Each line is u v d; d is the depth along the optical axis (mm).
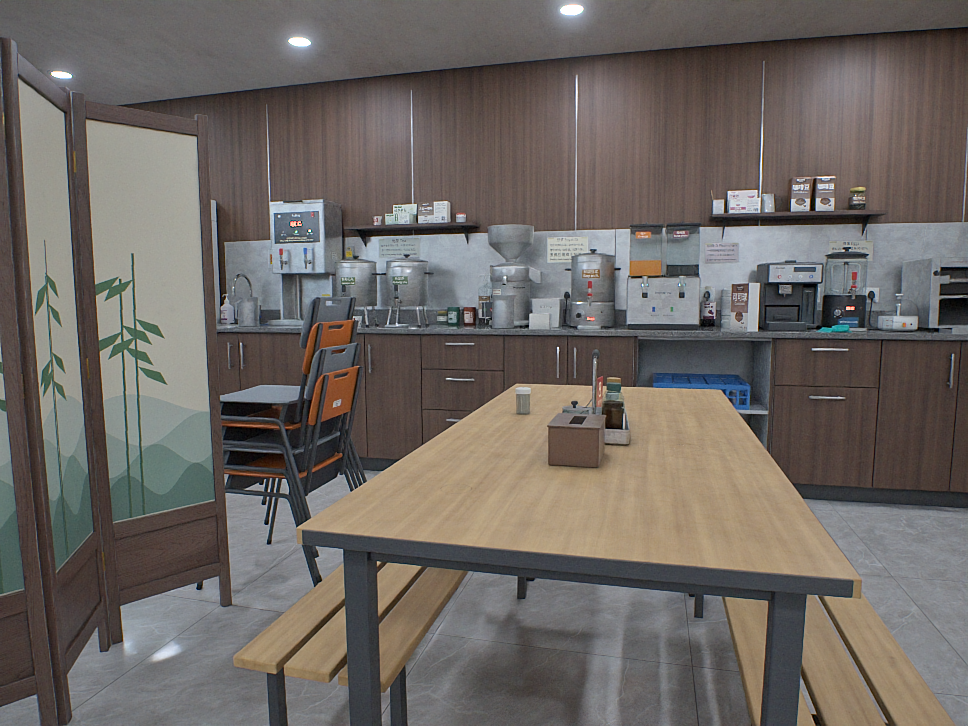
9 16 3231
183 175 2030
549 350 3570
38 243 1561
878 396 3181
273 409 2618
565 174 4044
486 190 4181
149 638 2015
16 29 3393
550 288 4139
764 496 1058
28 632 1507
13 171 1429
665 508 1004
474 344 3675
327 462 2488
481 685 1777
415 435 3828
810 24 3435
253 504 3356
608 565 814
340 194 4439
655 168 3905
